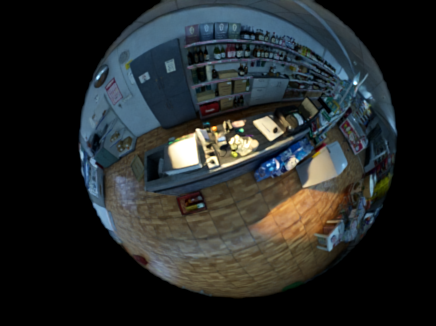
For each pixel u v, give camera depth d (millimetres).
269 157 1278
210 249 808
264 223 1134
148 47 540
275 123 1157
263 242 924
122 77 552
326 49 1290
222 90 1738
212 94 1719
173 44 686
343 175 1485
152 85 1029
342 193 1215
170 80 1167
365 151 1965
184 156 750
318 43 1199
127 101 1005
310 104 933
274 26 931
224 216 1193
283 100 2647
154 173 864
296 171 1628
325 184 1431
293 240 867
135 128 1603
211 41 863
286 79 1996
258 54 1292
